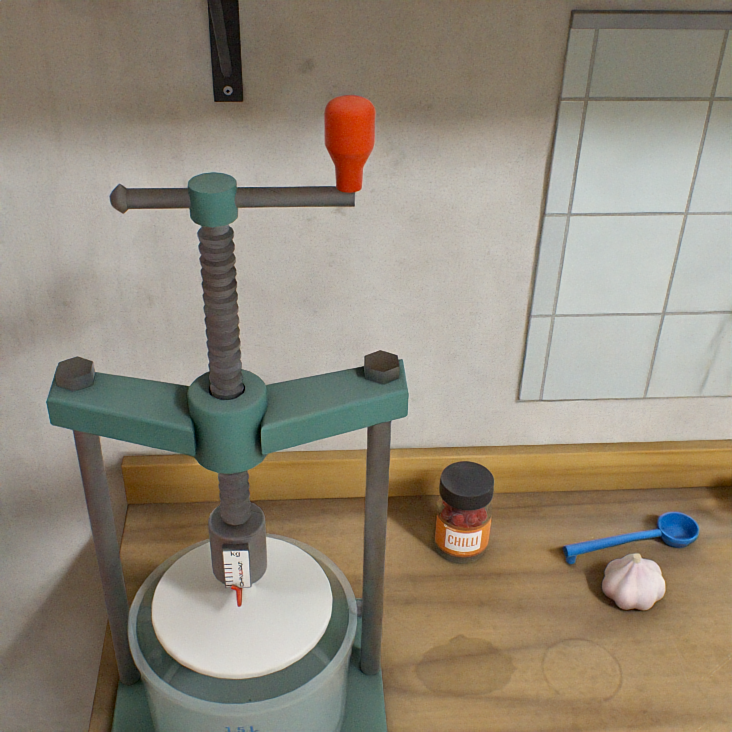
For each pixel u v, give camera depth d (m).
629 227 0.859
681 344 0.935
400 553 0.942
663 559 0.943
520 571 0.927
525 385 0.951
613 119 0.801
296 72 0.769
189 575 0.740
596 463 0.995
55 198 0.816
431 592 0.905
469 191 0.837
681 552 0.951
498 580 0.918
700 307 0.912
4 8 0.727
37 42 0.743
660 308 0.910
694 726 0.798
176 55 0.755
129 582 0.907
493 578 0.920
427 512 0.987
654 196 0.844
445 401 0.963
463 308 0.903
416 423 0.976
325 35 0.754
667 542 0.953
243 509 0.664
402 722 0.796
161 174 0.810
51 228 0.831
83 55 0.751
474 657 0.848
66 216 0.826
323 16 0.746
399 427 0.978
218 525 0.673
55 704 1.189
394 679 0.829
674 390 0.966
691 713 0.808
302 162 0.812
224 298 0.570
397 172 0.822
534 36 0.765
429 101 0.789
